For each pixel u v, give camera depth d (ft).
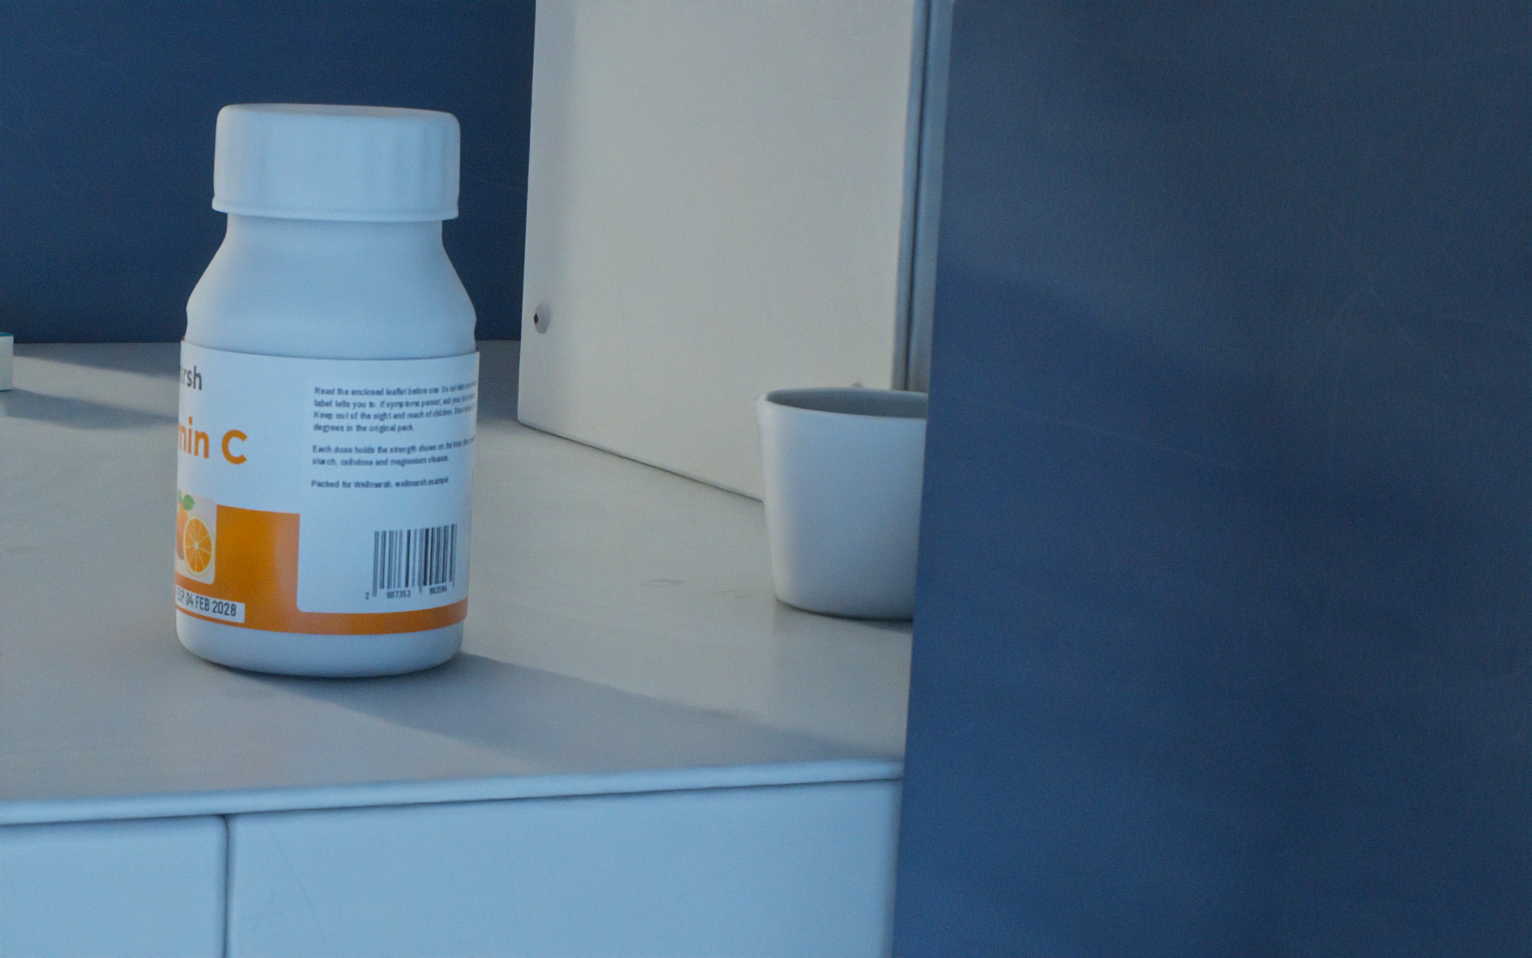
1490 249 1.517
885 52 2.705
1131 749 1.777
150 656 2.223
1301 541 1.645
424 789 1.921
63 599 2.401
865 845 2.015
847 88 2.759
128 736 2.002
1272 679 1.669
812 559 2.421
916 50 2.671
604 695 2.151
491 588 2.493
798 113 2.830
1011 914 1.883
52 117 3.841
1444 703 1.555
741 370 2.932
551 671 2.217
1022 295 1.853
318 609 2.148
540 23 3.259
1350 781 1.617
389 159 2.122
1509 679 1.515
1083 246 1.800
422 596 2.167
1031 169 1.841
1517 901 1.515
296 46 3.915
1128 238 1.764
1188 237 1.718
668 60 3.031
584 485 2.978
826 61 2.787
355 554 2.144
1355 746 1.613
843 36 2.762
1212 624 1.711
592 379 3.187
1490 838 1.530
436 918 1.936
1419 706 1.571
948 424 1.924
